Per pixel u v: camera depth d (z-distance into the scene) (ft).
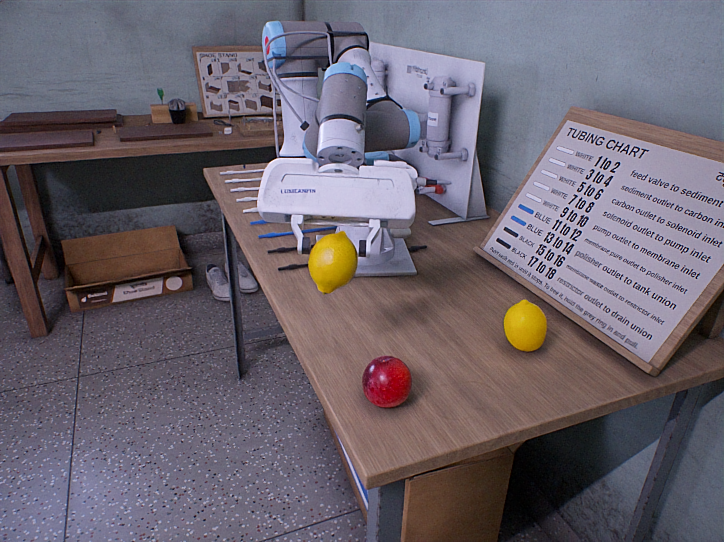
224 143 6.930
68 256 8.287
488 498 3.845
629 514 3.777
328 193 2.255
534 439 4.670
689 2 2.835
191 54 8.324
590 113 3.355
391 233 3.579
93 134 7.086
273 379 6.487
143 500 4.888
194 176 9.127
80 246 8.381
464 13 4.672
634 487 3.696
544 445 4.553
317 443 5.568
